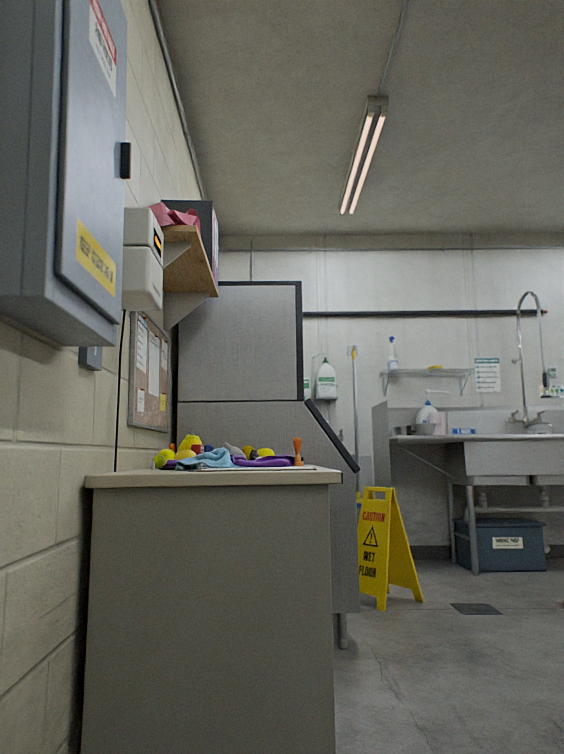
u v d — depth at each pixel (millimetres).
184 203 2128
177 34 2414
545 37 2474
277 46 2488
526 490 4304
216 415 2370
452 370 4254
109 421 1496
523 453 3696
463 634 2458
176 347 2570
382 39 2458
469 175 3649
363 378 4412
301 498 1268
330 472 1268
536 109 2976
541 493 4000
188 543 1249
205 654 1215
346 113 2970
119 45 1183
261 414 2375
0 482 898
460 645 2318
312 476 1266
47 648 1083
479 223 4406
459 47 2517
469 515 3684
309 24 2367
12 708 942
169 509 1259
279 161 3435
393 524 3052
